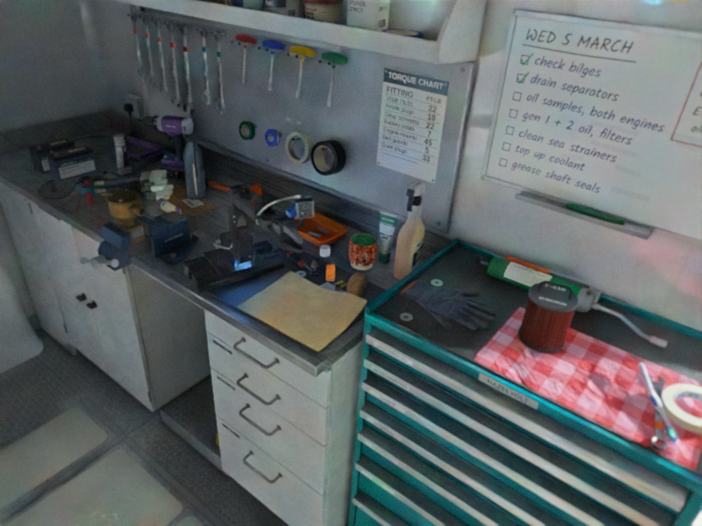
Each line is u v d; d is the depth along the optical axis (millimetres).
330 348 1300
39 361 2475
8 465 1999
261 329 1349
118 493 1924
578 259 1394
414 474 1375
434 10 1375
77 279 2101
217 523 1846
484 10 1291
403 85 1494
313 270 1556
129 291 1850
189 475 2003
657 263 1276
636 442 991
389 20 1465
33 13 2161
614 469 991
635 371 1156
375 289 1521
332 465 1521
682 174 1164
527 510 1186
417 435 1349
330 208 1867
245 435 1710
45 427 2155
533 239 1452
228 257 1507
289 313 1398
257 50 1815
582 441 1035
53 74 2303
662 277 1281
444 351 1189
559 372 1142
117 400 2298
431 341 1213
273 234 1194
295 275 1543
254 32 1558
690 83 1091
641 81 1144
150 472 2006
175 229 1592
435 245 1645
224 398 1701
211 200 1966
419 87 1466
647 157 1193
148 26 2101
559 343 1191
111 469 2006
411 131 1536
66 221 1826
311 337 1322
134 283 1853
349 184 1765
